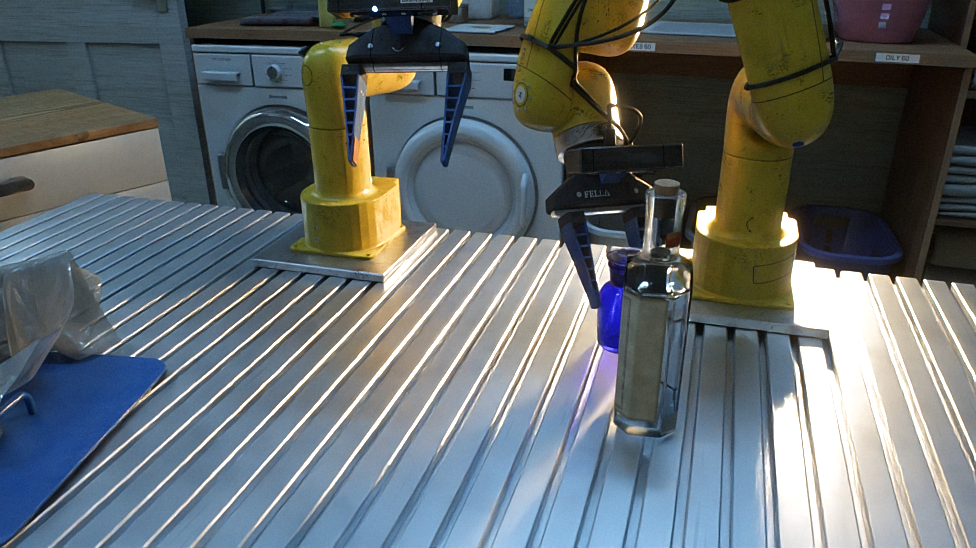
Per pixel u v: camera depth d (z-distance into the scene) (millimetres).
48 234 1171
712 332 868
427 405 741
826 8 695
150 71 2691
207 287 1003
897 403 734
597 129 823
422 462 660
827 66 718
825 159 2513
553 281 997
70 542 572
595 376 785
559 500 614
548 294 962
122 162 1669
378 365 808
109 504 611
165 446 687
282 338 867
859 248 2448
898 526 581
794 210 2437
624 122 2664
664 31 2099
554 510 604
